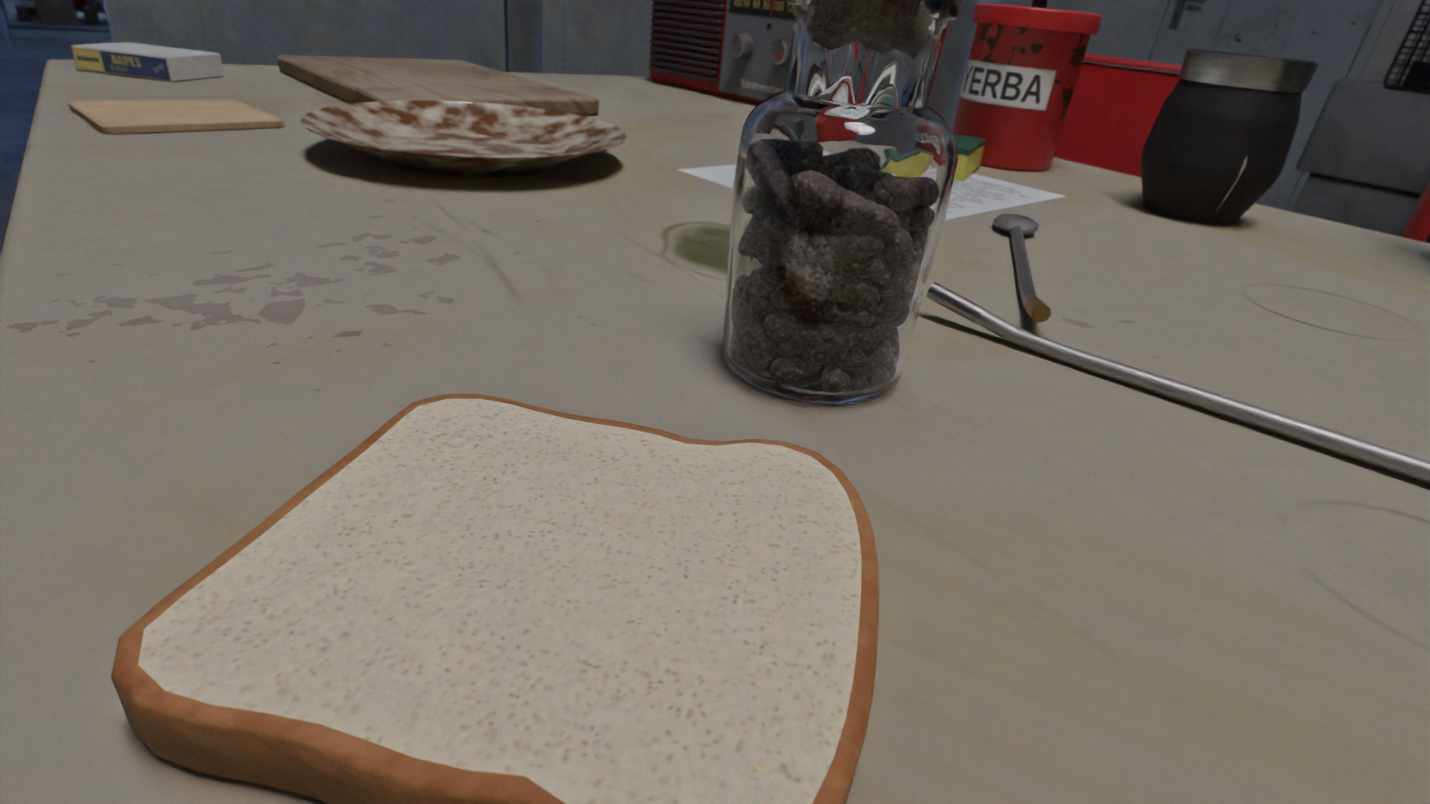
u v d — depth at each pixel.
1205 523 0.192
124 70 0.660
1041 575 0.168
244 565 0.130
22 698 0.119
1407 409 0.268
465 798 0.098
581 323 0.270
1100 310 0.334
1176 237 0.474
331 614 0.122
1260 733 0.135
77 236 0.303
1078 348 0.292
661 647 0.122
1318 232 0.526
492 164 0.426
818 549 0.147
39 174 0.375
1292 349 0.312
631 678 0.116
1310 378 0.286
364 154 0.477
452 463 0.162
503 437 0.173
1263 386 0.275
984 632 0.151
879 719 0.130
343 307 0.264
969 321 0.307
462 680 0.113
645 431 0.181
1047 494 0.198
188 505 0.163
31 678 0.122
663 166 0.527
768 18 0.828
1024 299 0.319
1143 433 0.233
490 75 0.777
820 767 0.105
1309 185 2.376
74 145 0.432
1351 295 0.392
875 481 0.196
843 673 0.120
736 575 0.139
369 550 0.136
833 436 0.215
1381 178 2.216
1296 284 0.401
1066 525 0.186
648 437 0.179
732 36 0.853
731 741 0.108
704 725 0.110
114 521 0.157
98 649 0.128
